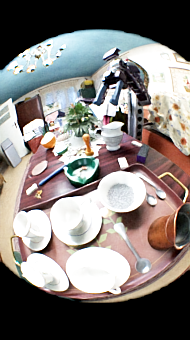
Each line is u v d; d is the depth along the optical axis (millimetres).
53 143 463
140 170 246
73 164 282
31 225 105
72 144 468
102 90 279
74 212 165
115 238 124
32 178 292
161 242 72
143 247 96
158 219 119
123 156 321
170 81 524
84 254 95
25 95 1791
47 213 174
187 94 419
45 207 185
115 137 306
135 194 169
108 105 1129
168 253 62
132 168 251
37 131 1964
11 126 1396
